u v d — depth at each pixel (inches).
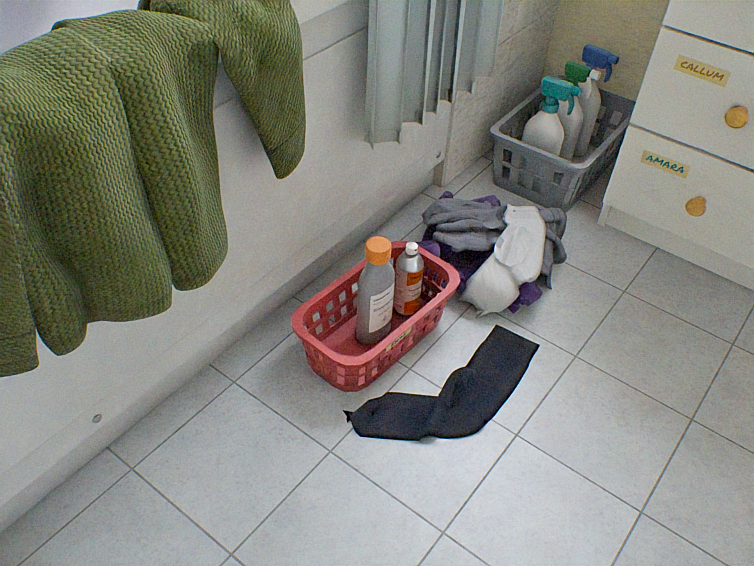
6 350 27.26
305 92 38.41
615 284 51.71
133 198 28.71
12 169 24.52
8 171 24.25
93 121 25.87
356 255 52.86
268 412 42.63
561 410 43.55
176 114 29.11
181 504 38.20
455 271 46.58
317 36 37.26
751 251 48.95
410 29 40.04
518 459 40.98
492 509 38.69
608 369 46.00
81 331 29.92
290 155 36.09
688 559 37.10
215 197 33.60
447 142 56.08
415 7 39.20
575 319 49.06
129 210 28.46
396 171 51.09
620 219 55.53
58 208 26.55
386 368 44.98
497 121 61.67
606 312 49.65
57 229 27.31
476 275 47.60
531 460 40.97
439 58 42.33
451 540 37.34
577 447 41.71
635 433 42.56
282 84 33.60
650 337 48.14
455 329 47.97
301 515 38.02
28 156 24.95
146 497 38.41
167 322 38.04
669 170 49.40
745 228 48.31
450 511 38.51
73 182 25.93
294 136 35.70
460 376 44.26
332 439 41.46
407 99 43.11
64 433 35.75
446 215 50.68
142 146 28.38
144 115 27.95
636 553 37.23
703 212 48.39
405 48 38.53
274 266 43.95
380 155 48.15
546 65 64.48
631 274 52.54
